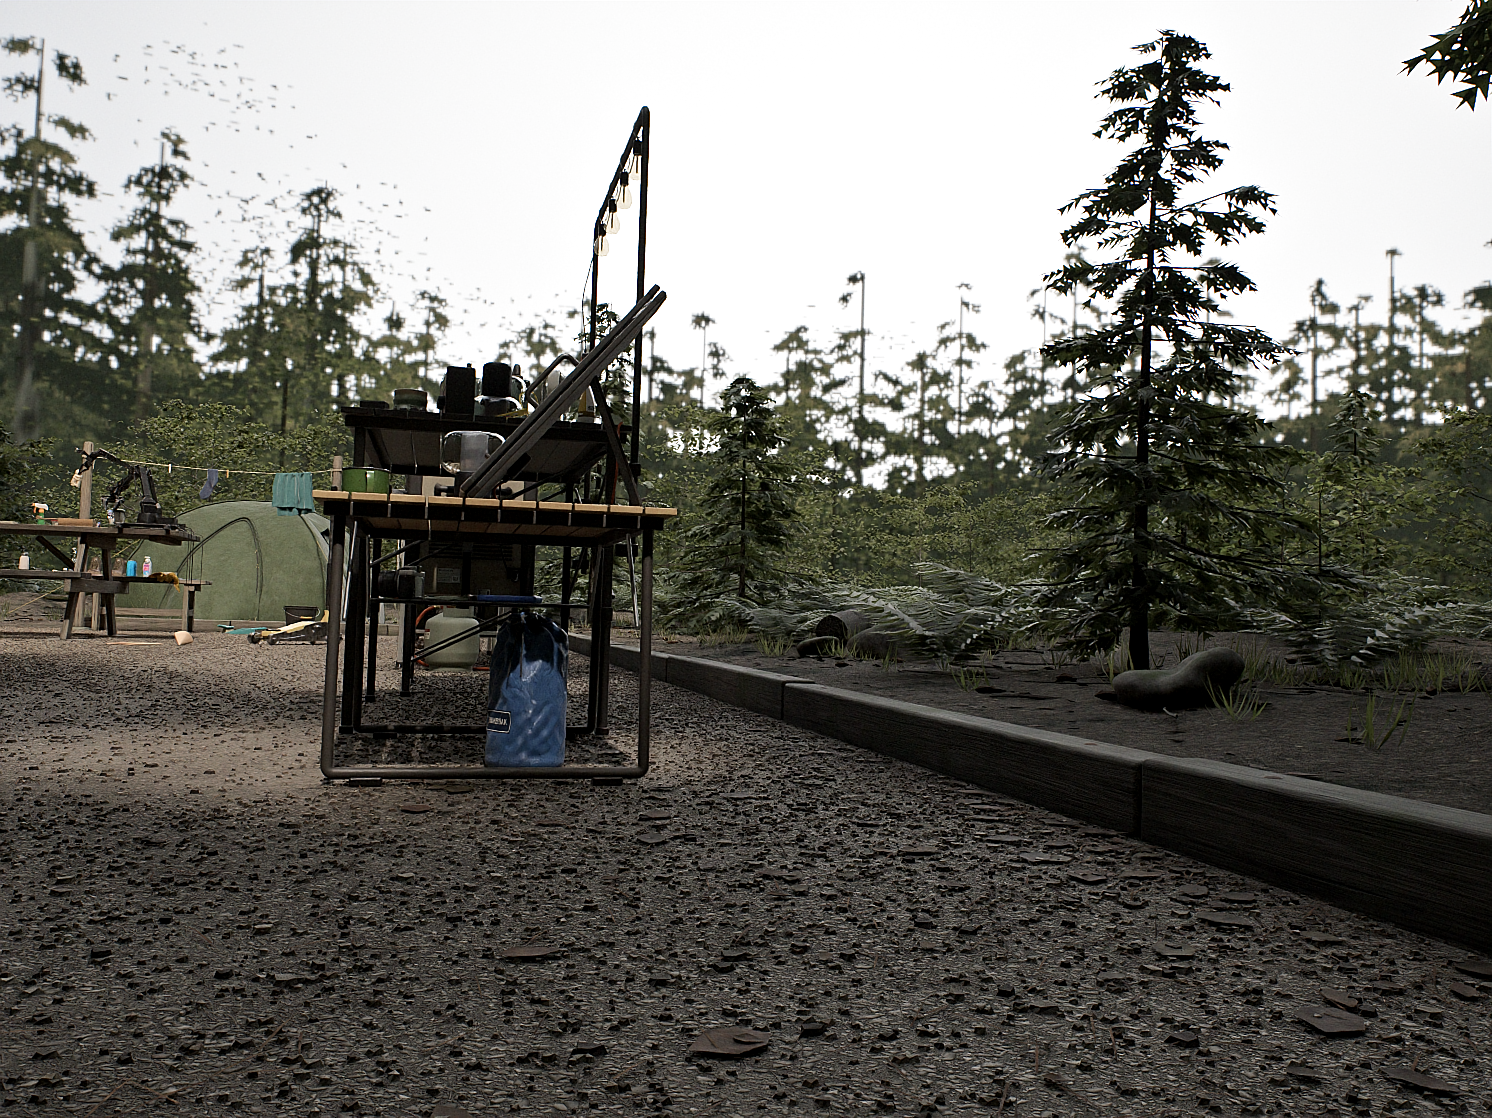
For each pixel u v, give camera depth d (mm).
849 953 1036
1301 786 1405
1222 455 5941
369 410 2737
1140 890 1341
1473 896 1127
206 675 4678
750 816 1762
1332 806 1309
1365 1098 750
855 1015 891
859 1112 716
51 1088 715
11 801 1702
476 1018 860
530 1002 897
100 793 1794
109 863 1324
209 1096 711
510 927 1098
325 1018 850
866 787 2104
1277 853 1390
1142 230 6304
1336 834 1301
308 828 1565
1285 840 1378
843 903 1240
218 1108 694
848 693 3012
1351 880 1277
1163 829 1608
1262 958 1067
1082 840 1647
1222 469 6175
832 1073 776
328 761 1928
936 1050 823
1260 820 1421
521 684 2153
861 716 2768
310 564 13023
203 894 1198
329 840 1490
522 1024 844
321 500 1970
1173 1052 833
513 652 2180
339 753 2360
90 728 2675
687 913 1180
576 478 3699
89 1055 769
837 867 1419
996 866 1436
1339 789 1388
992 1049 828
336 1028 831
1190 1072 796
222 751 2337
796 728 3185
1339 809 1298
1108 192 6164
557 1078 754
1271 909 1271
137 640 8295
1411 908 1198
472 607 5546
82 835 1471
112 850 1378
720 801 1896
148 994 890
